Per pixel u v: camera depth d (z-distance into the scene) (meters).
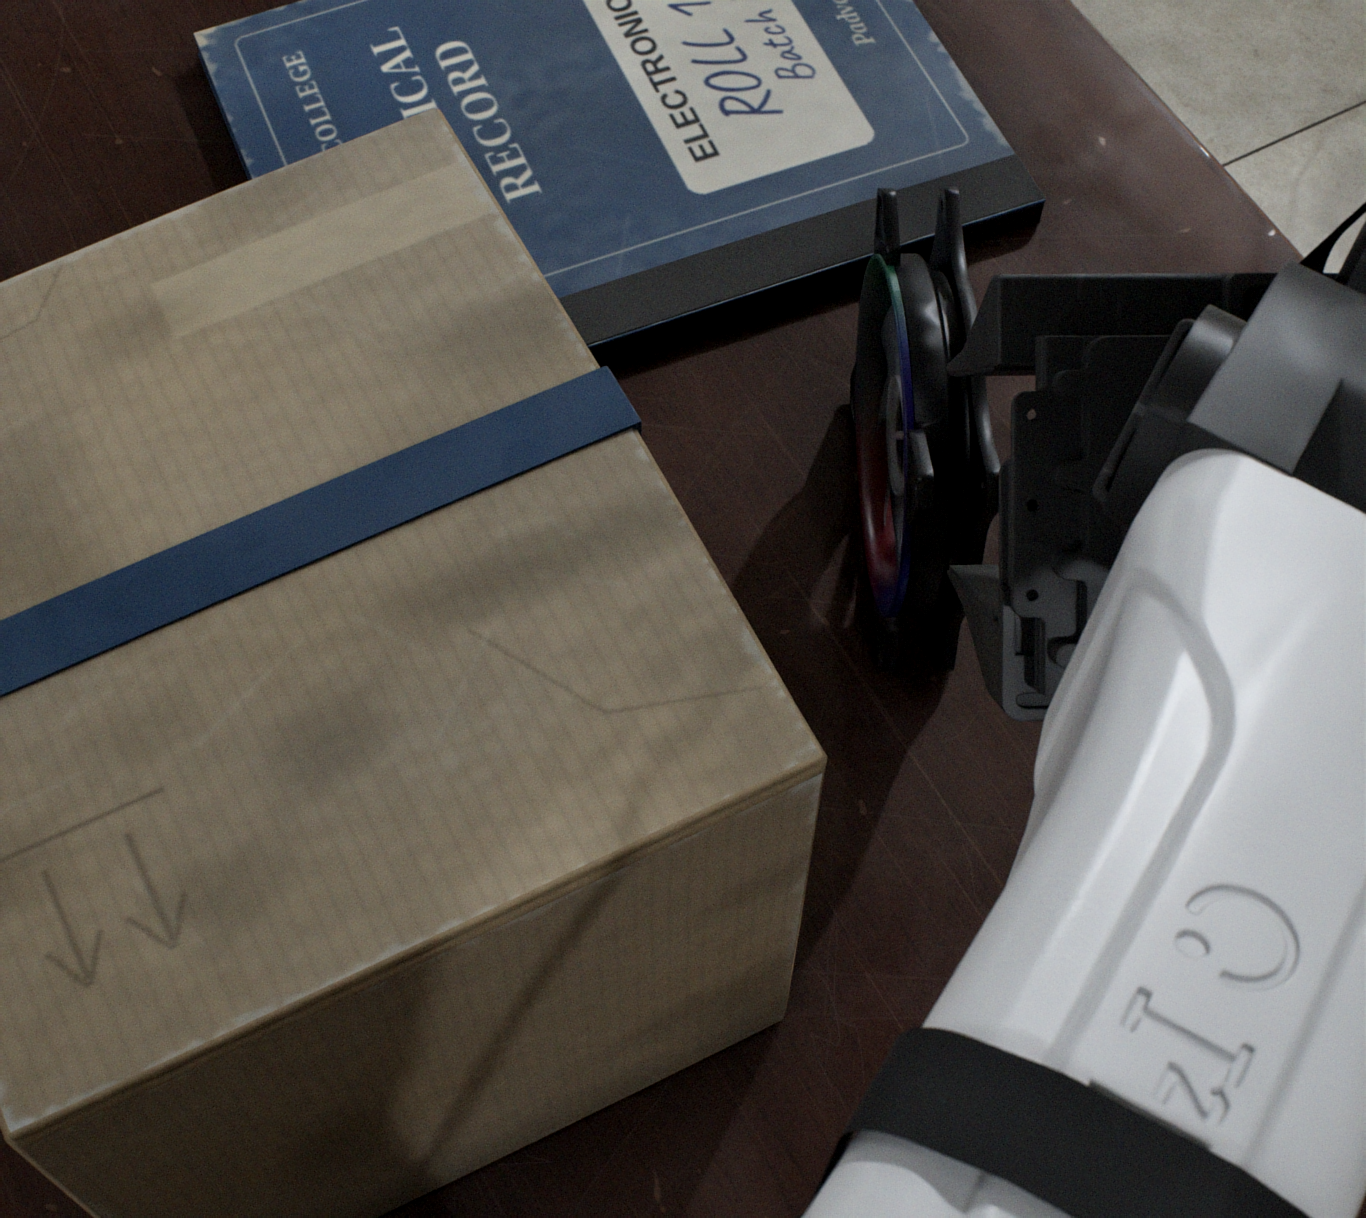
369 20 0.821
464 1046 0.511
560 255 0.764
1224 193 0.798
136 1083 0.429
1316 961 0.208
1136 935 0.207
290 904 0.447
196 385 0.510
